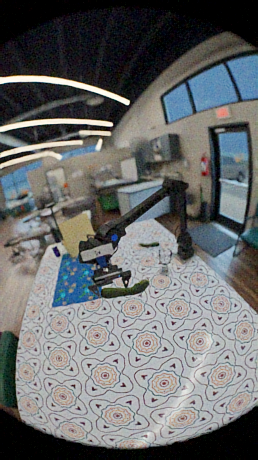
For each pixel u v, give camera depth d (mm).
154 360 370
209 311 513
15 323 1132
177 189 593
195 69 1161
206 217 2810
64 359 380
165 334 475
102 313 633
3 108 2293
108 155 6004
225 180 2145
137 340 473
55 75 2108
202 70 1077
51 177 8810
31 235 2338
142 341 465
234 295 533
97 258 395
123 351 429
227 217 2397
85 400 194
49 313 632
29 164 8341
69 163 5644
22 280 1968
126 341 475
